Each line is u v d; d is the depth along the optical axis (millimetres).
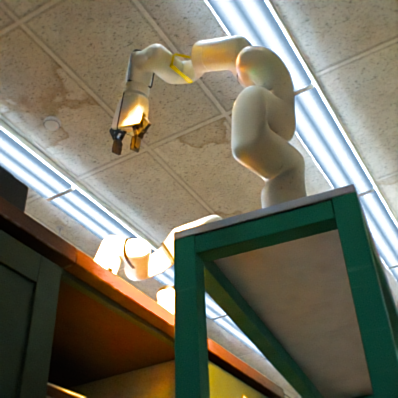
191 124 3898
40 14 3183
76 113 3779
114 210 4627
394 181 4470
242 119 1258
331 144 3989
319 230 944
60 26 3249
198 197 4530
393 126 3988
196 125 3907
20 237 1114
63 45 3352
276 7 3202
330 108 3760
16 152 3932
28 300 1073
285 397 8275
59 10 3168
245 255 1067
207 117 3852
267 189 1218
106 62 3460
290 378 1469
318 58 3497
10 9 3152
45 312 1090
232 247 974
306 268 1113
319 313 1268
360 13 3257
